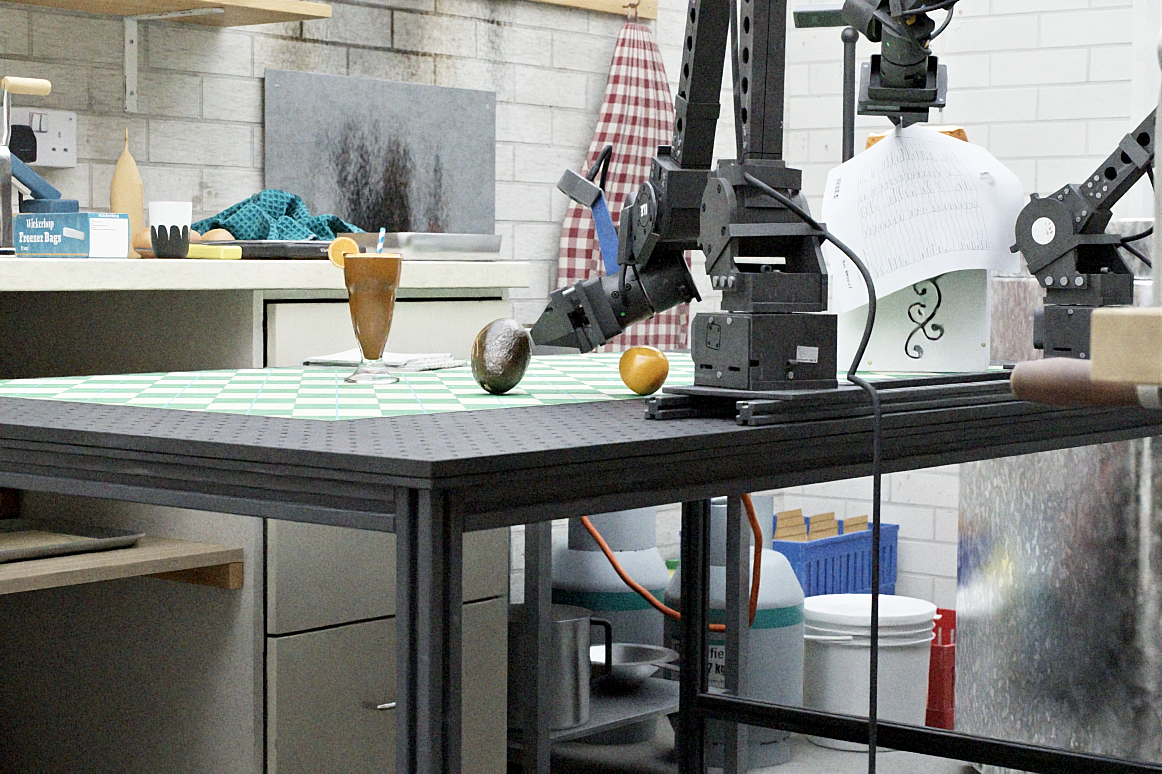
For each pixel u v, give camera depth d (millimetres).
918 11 2524
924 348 2718
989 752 3105
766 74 1926
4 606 3194
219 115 3534
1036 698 3413
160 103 3436
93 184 3339
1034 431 2211
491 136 4046
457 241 3110
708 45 2062
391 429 1744
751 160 1922
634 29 4285
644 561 4040
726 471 1789
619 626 4000
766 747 3859
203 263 2706
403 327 3030
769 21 1922
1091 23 4399
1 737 3212
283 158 3632
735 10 1883
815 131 4822
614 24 4346
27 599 3159
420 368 2632
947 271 2631
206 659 2918
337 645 2954
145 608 2993
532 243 4174
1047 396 1315
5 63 3201
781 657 3839
